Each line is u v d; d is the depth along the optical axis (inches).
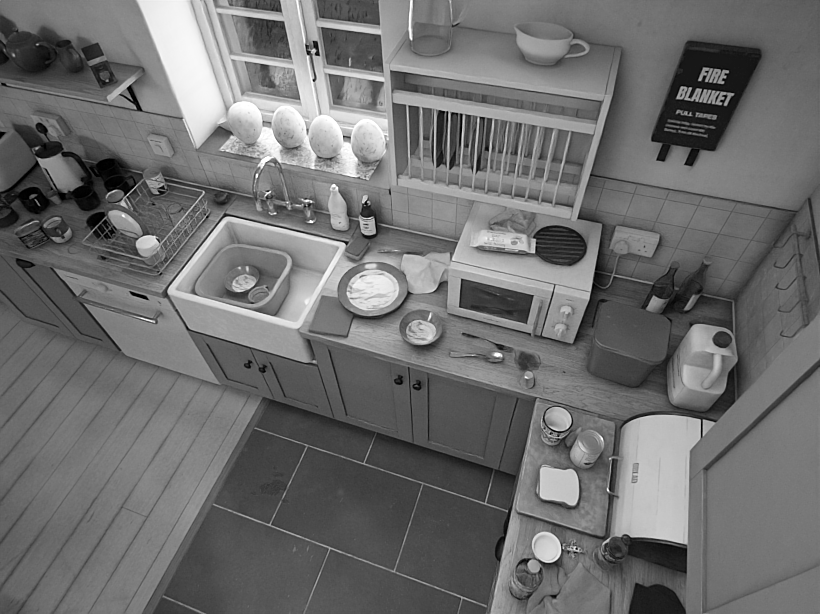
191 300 83.14
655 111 61.80
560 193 68.12
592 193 72.63
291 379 95.30
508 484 99.13
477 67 56.17
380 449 104.17
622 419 67.94
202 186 99.24
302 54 83.72
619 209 73.15
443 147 66.02
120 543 95.19
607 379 71.29
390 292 81.30
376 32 78.17
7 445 107.53
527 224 73.78
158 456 104.94
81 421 110.22
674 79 57.05
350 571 91.04
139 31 77.54
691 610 36.57
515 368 73.06
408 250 87.35
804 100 55.85
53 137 103.21
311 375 90.48
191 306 84.57
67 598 90.06
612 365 68.30
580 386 71.02
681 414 60.66
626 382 70.07
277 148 91.69
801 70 53.89
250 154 90.92
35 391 114.99
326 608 87.77
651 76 59.04
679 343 74.57
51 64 83.88
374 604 87.87
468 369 73.23
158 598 89.57
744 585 31.08
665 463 57.94
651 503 56.04
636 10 54.68
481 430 85.79
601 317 68.07
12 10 82.52
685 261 76.11
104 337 109.62
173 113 87.96
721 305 78.30
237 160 90.58
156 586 90.69
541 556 57.13
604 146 67.20
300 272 97.02
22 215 96.08
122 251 89.59
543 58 54.88
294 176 89.33
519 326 75.38
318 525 95.86
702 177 66.03
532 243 71.11
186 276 86.75
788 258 64.24
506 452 88.17
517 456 87.94
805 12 50.21
